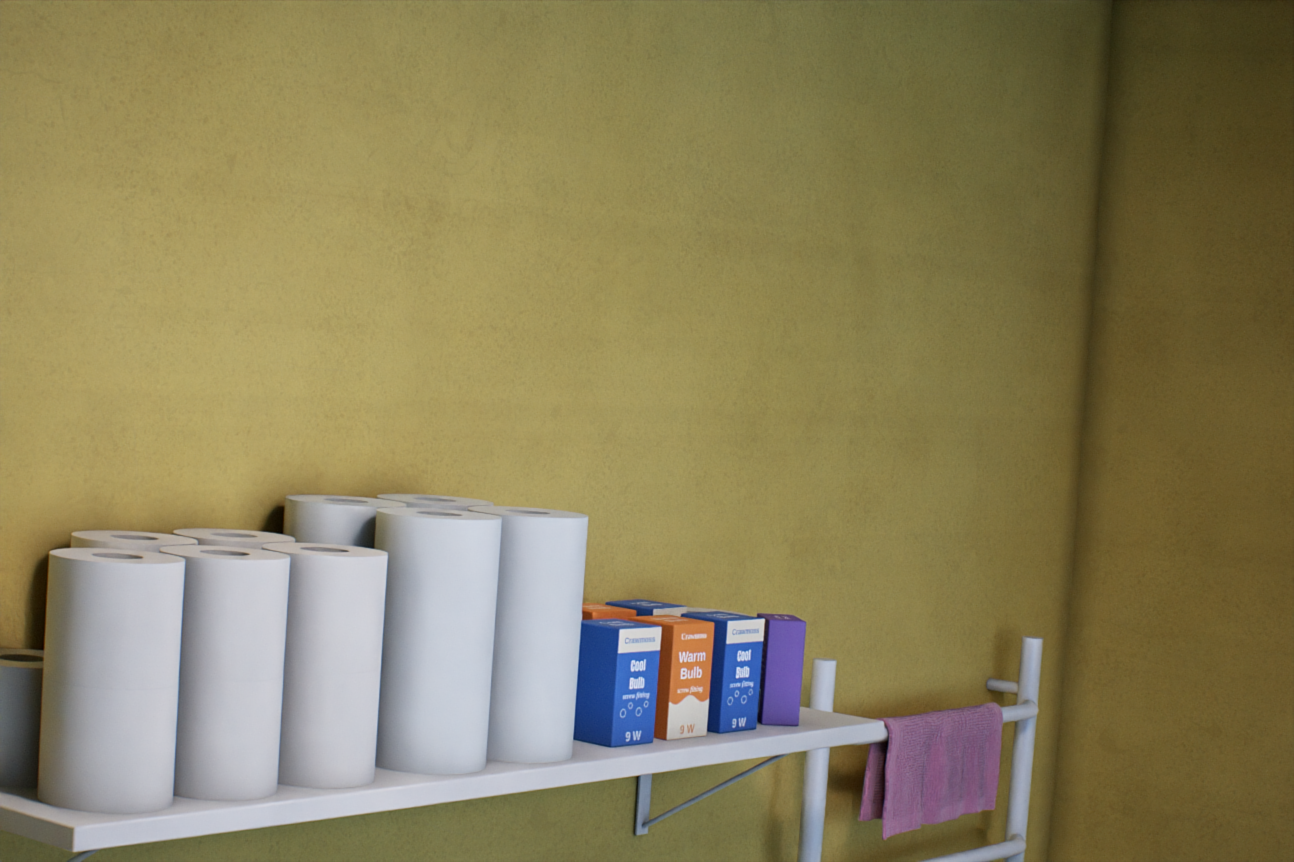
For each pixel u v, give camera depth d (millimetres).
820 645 3169
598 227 2784
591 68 2755
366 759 2226
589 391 2794
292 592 2192
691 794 2991
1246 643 3469
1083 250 3593
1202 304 3517
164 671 2039
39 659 2155
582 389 2785
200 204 2348
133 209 2288
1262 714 3452
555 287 2738
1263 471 3458
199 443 2371
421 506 2462
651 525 2895
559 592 2403
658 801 2944
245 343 2405
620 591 2862
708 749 2571
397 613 2304
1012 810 3444
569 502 2783
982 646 3465
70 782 2017
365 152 2506
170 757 2057
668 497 2914
